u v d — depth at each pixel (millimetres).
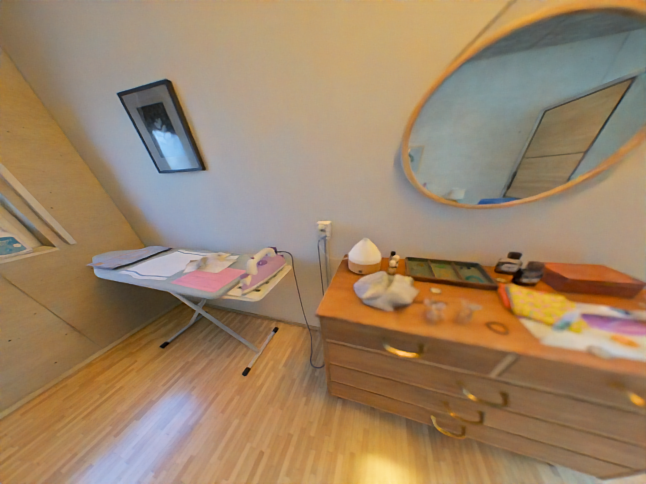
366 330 508
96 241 1174
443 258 779
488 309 500
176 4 571
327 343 608
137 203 1163
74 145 1039
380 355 557
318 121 634
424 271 694
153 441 816
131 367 1151
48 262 1010
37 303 991
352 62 530
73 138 1011
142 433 844
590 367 352
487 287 575
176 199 1043
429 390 587
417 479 681
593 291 531
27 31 754
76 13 665
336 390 808
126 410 933
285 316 1401
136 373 1113
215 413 904
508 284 601
